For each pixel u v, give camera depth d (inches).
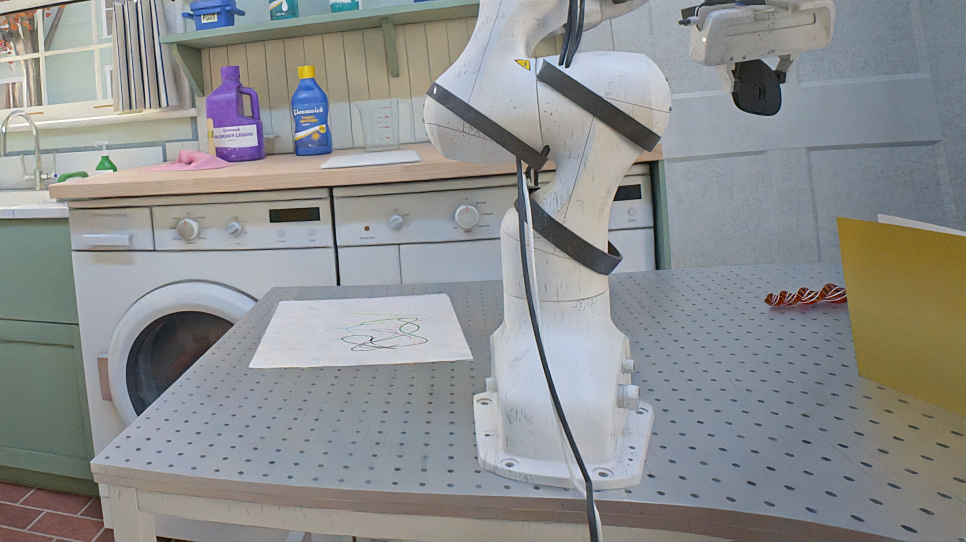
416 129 79.55
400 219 53.00
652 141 22.73
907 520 17.15
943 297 21.83
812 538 17.13
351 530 21.96
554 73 23.93
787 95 66.17
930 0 62.21
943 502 17.85
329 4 83.90
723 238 68.20
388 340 36.77
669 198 70.25
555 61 24.75
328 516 22.26
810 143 65.28
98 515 66.08
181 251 60.68
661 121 22.54
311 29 78.57
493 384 25.53
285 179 55.28
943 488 18.39
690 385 25.46
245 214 58.53
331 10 77.38
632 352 29.80
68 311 68.85
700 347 29.06
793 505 17.71
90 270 63.63
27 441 70.64
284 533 56.63
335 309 44.20
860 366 24.62
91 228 63.50
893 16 63.35
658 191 46.87
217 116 75.98
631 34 72.02
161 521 60.68
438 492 20.66
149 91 86.06
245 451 25.24
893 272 23.20
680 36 70.42
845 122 64.25
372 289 48.38
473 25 77.63
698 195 69.28
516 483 20.49
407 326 38.82
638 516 18.55
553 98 23.86
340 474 22.69
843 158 64.45
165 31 87.07
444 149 26.85
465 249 52.51
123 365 60.41
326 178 54.17
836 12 64.99
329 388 30.90
